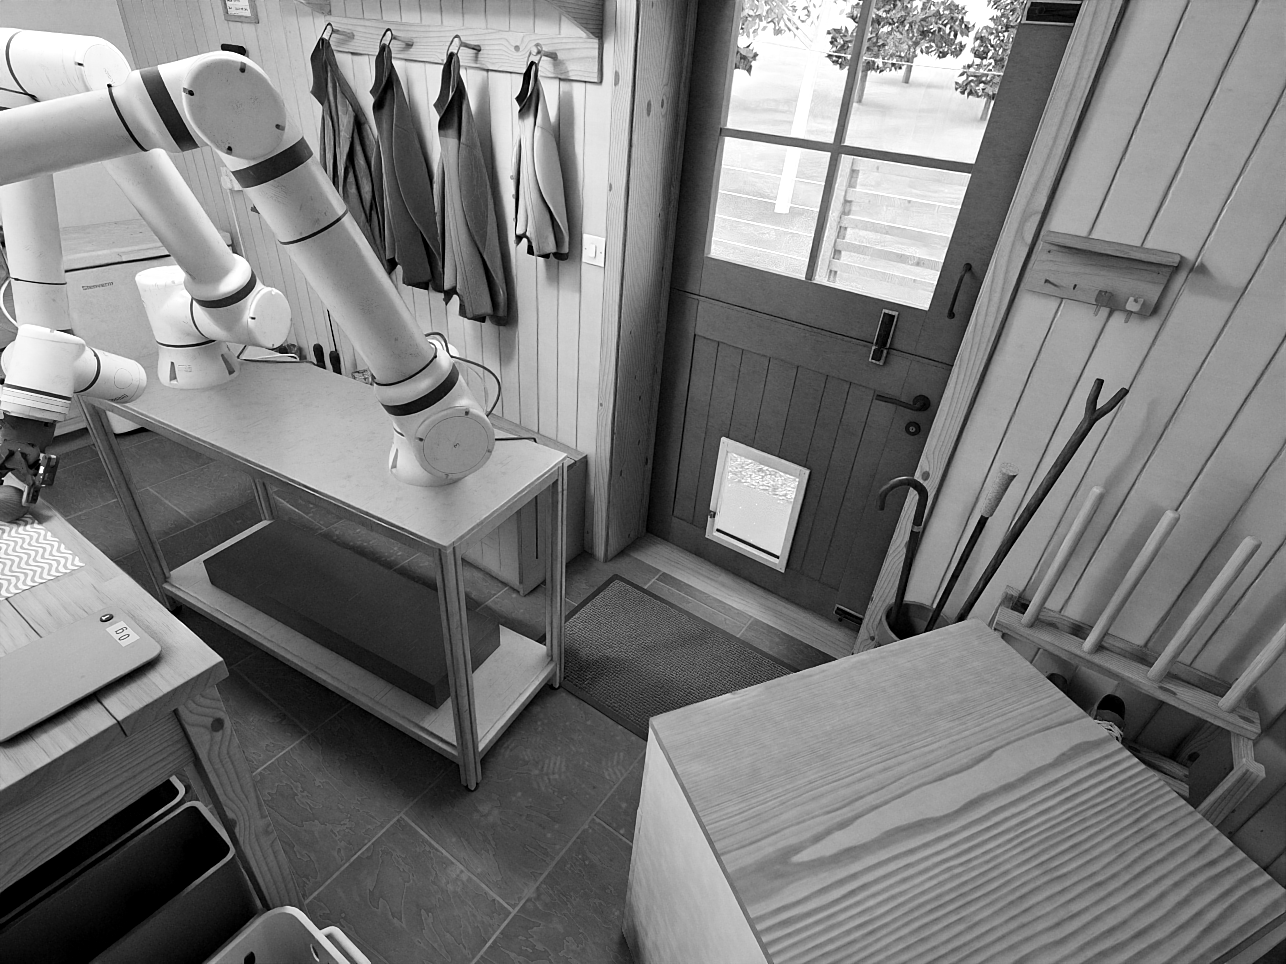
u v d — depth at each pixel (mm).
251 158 935
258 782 1816
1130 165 1294
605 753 1971
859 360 2023
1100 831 1035
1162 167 1269
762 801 1033
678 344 2372
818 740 1134
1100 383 1346
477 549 2504
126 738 1009
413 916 1571
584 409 2413
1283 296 1249
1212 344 1337
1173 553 1531
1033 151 1358
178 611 2297
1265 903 961
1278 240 1221
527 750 1960
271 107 909
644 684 2188
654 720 1142
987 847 999
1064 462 1440
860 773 1087
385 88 2110
